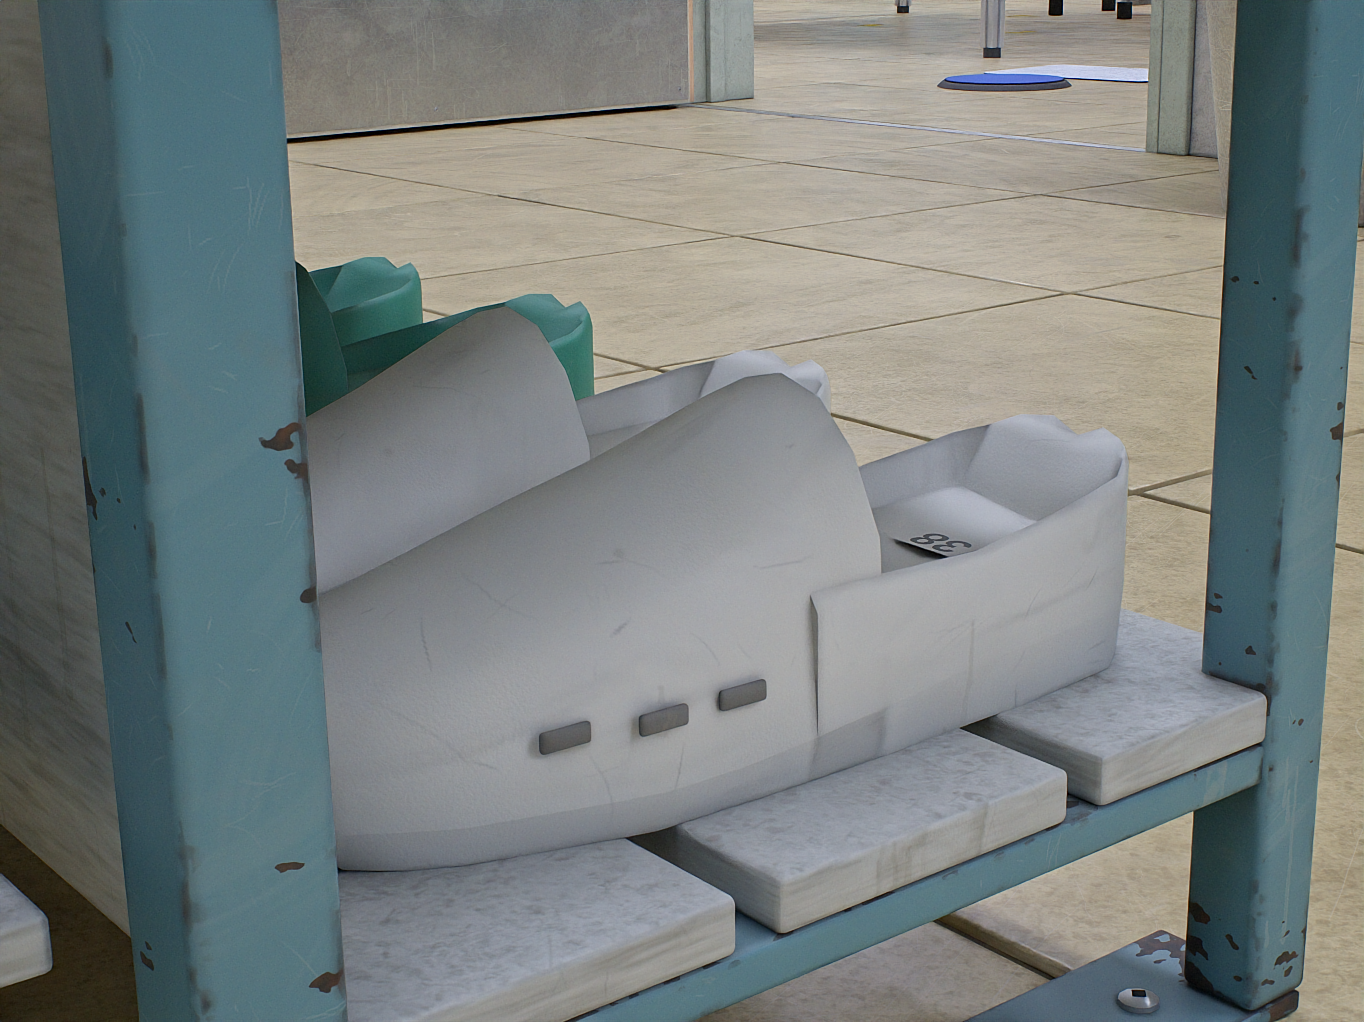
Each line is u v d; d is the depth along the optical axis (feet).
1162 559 3.247
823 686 1.603
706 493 1.590
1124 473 1.833
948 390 4.399
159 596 1.121
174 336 1.091
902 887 1.556
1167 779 1.737
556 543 1.555
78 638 1.366
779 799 1.600
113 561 1.159
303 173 8.300
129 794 1.207
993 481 1.950
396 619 1.511
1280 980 1.891
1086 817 1.673
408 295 2.787
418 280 2.825
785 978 1.492
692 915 1.424
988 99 10.915
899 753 1.682
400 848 1.481
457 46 9.801
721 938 1.443
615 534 1.559
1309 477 1.753
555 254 6.227
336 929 1.234
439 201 7.448
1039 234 6.448
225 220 1.095
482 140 9.380
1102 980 1.943
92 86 1.062
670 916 1.417
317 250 6.384
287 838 1.199
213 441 1.117
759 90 11.676
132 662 1.164
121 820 1.225
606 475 1.620
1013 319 5.139
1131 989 1.909
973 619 1.700
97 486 1.157
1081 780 1.691
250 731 1.169
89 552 1.321
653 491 1.591
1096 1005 1.899
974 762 1.662
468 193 7.619
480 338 1.947
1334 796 2.379
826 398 2.149
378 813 1.470
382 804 1.469
